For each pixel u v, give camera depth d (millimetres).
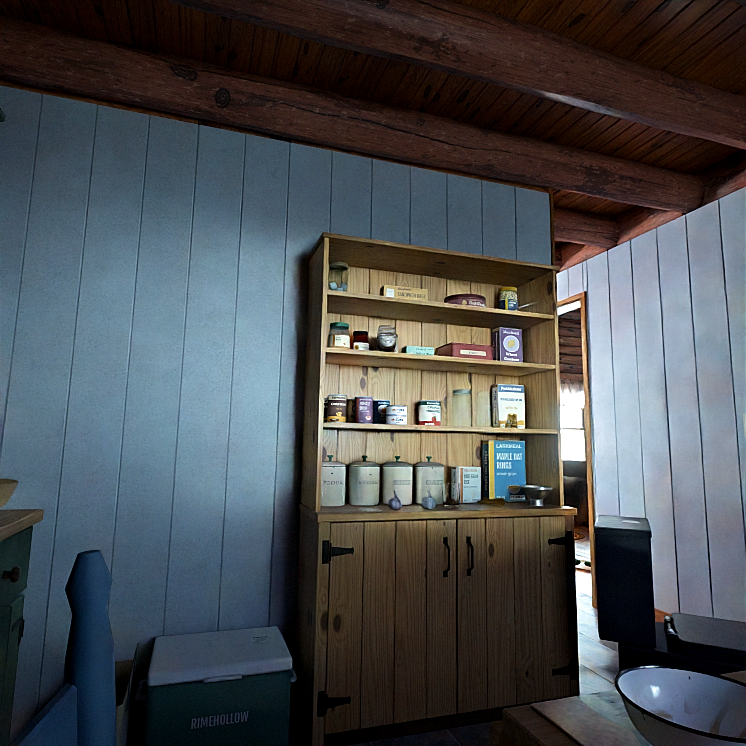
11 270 1970
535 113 2491
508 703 1991
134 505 1999
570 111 2471
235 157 2298
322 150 2434
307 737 1816
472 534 2033
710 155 2817
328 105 2270
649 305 3247
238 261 2248
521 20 1949
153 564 1994
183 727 1636
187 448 2084
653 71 2093
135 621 1951
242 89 2157
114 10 1940
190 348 2137
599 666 2569
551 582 2115
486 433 2471
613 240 3522
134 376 2057
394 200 2519
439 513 1988
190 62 2114
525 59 1901
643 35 2008
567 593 2136
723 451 2732
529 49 1890
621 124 2563
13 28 1908
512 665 2016
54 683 1848
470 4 1890
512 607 2047
